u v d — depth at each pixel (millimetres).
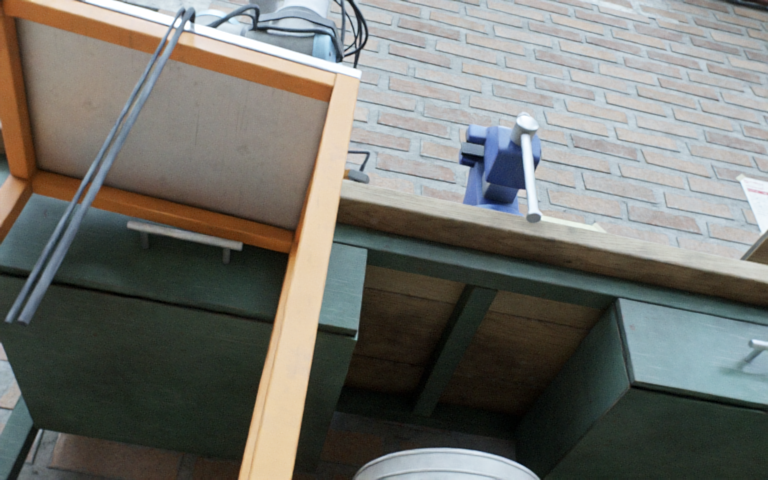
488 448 1466
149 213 898
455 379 1330
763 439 1018
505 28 2693
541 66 2557
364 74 2285
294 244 921
